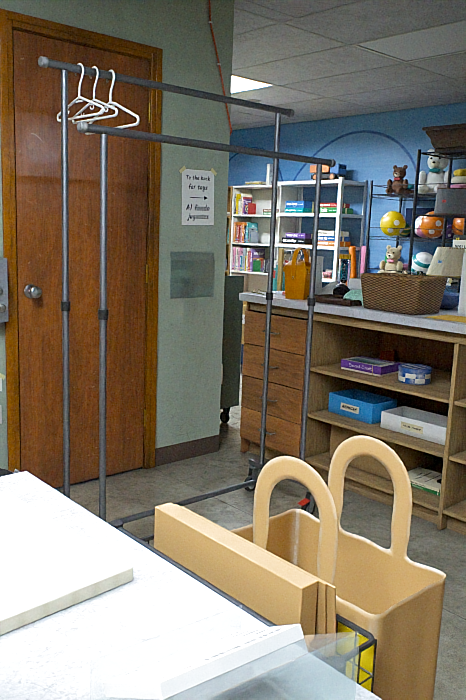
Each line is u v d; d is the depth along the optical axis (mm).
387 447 1073
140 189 3329
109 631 704
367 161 6790
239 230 7902
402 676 971
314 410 3572
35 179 2967
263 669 652
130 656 664
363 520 3069
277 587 836
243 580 883
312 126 7277
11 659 653
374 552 1111
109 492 3277
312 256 2933
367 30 4002
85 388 3299
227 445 4060
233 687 625
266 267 7651
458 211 4613
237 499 3252
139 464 3590
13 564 797
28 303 3036
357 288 3702
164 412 3645
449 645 2152
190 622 726
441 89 5514
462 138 4543
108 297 3305
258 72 5172
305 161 2803
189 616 737
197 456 3844
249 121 7509
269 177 7520
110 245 3267
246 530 1156
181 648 680
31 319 3058
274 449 3725
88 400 3321
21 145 2903
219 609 753
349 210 6833
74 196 3102
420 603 973
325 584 818
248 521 3011
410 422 3201
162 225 3447
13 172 2886
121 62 3153
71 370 3233
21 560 807
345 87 5577
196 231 3596
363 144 6808
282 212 7375
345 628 869
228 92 3592
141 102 3256
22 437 3119
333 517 935
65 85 2335
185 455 3787
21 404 3090
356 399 3691
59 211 3065
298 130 7428
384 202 6685
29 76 2879
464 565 2683
